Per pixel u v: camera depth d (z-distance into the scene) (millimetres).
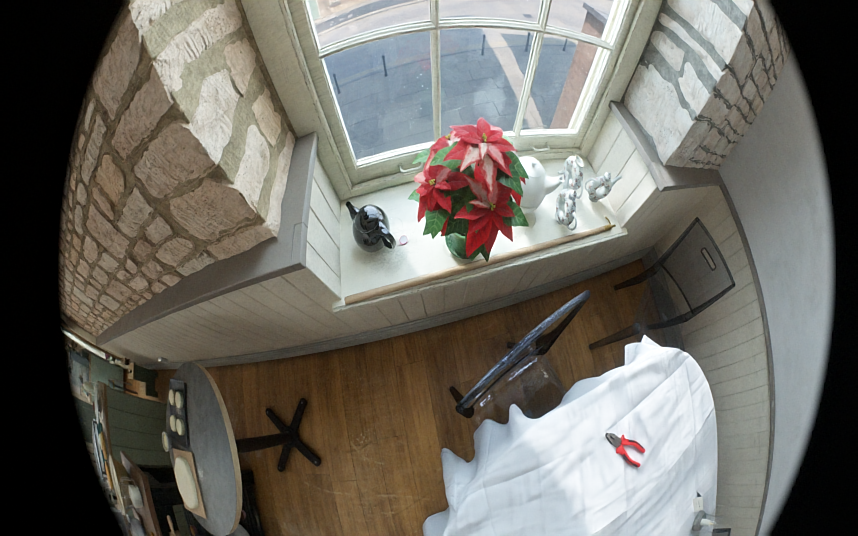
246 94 347
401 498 1033
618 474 463
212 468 383
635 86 635
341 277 810
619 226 903
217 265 469
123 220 165
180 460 324
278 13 309
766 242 394
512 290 1222
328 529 917
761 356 396
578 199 943
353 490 1031
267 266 470
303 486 1002
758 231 453
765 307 408
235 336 826
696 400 501
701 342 950
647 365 571
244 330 792
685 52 344
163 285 421
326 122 629
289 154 582
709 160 634
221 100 260
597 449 500
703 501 321
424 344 1340
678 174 623
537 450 513
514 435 561
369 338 1254
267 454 1041
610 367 1271
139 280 319
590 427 524
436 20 483
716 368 787
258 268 468
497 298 1259
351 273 816
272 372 1236
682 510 346
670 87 471
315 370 1264
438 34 525
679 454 442
